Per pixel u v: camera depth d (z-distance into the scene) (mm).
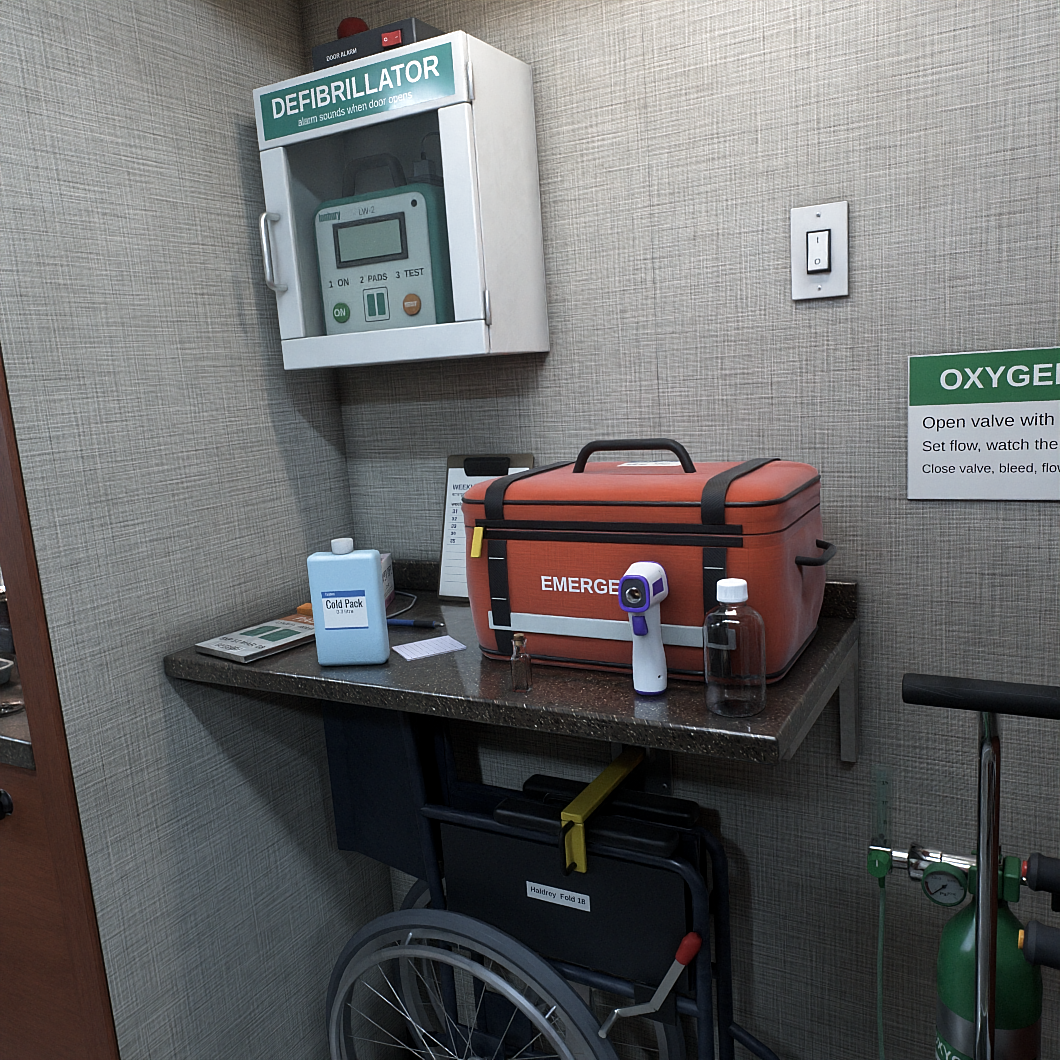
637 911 1252
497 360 1436
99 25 1181
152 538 1271
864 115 1125
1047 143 1042
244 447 1412
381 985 1745
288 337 1387
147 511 1263
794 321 1211
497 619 1133
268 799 1476
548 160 1334
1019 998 1028
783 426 1243
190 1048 1352
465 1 1349
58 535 1150
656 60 1233
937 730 1221
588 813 1238
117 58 1204
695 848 1231
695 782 1408
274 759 1485
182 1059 1339
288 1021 1529
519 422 1438
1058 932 730
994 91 1057
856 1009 1351
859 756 1278
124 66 1214
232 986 1420
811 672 1040
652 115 1249
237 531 1404
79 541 1175
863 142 1132
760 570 971
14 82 1086
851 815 1300
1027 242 1069
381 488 1595
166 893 1307
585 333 1357
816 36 1135
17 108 1090
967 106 1072
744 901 1406
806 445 1233
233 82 1375
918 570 1195
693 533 1001
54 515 1144
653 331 1305
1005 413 1108
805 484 1059
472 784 1458
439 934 1363
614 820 1254
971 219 1092
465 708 1044
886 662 1236
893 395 1169
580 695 1019
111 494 1213
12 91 1085
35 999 1340
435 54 1181
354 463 1613
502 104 1250
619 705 982
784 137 1174
